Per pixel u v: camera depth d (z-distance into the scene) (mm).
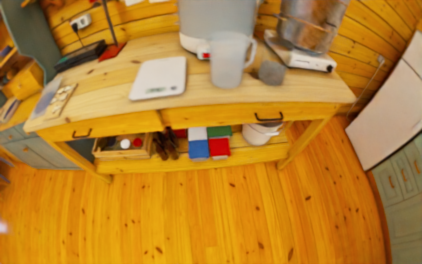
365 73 1058
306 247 859
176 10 631
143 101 409
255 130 869
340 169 1228
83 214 892
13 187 755
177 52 577
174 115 488
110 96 424
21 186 819
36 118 368
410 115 588
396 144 757
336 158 1298
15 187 771
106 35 637
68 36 527
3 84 355
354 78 1125
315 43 446
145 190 1091
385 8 437
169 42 644
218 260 835
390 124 820
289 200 1085
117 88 446
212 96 427
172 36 692
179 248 870
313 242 875
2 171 781
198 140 985
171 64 489
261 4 640
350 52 877
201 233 942
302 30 430
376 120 986
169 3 590
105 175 1017
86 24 502
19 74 356
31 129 357
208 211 1036
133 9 565
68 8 388
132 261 763
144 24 657
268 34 608
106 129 489
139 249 828
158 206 1031
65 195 945
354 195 1066
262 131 896
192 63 524
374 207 963
